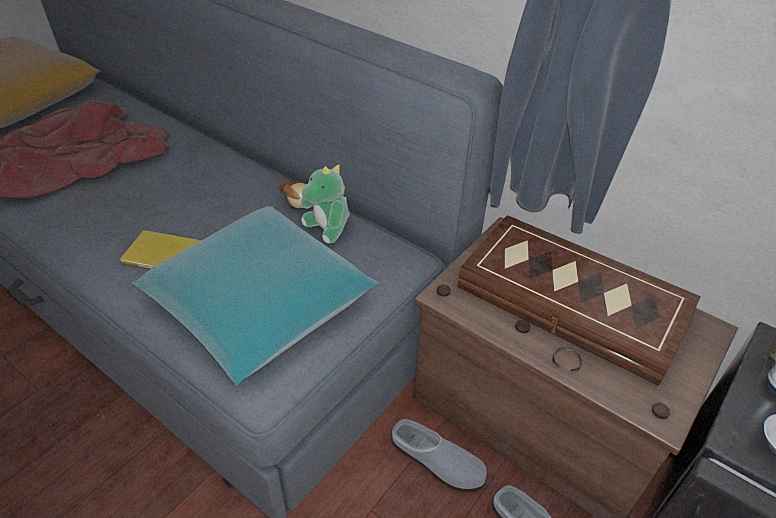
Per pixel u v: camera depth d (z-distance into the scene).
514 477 1.583
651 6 1.150
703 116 1.230
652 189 1.384
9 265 1.725
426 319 1.464
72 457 1.593
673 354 1.237
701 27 1.146
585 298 1.343
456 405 1.591
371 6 1.598
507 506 1.514
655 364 1.230
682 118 1.257
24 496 1.517
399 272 1.528
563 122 1.321
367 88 1.448
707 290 1.437
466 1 1.418
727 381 1.291
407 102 1.396
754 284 1.357
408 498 1.535
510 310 1.387
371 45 1.450
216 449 1.404
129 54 2.059
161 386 1.379
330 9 1.693
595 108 1.241
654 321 1.300
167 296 1.318
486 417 1.533
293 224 1.482
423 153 1.449
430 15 1.500
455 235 1.560
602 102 1.234
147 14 1.854
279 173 1.837
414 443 1.631
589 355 1.311
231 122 1.895
